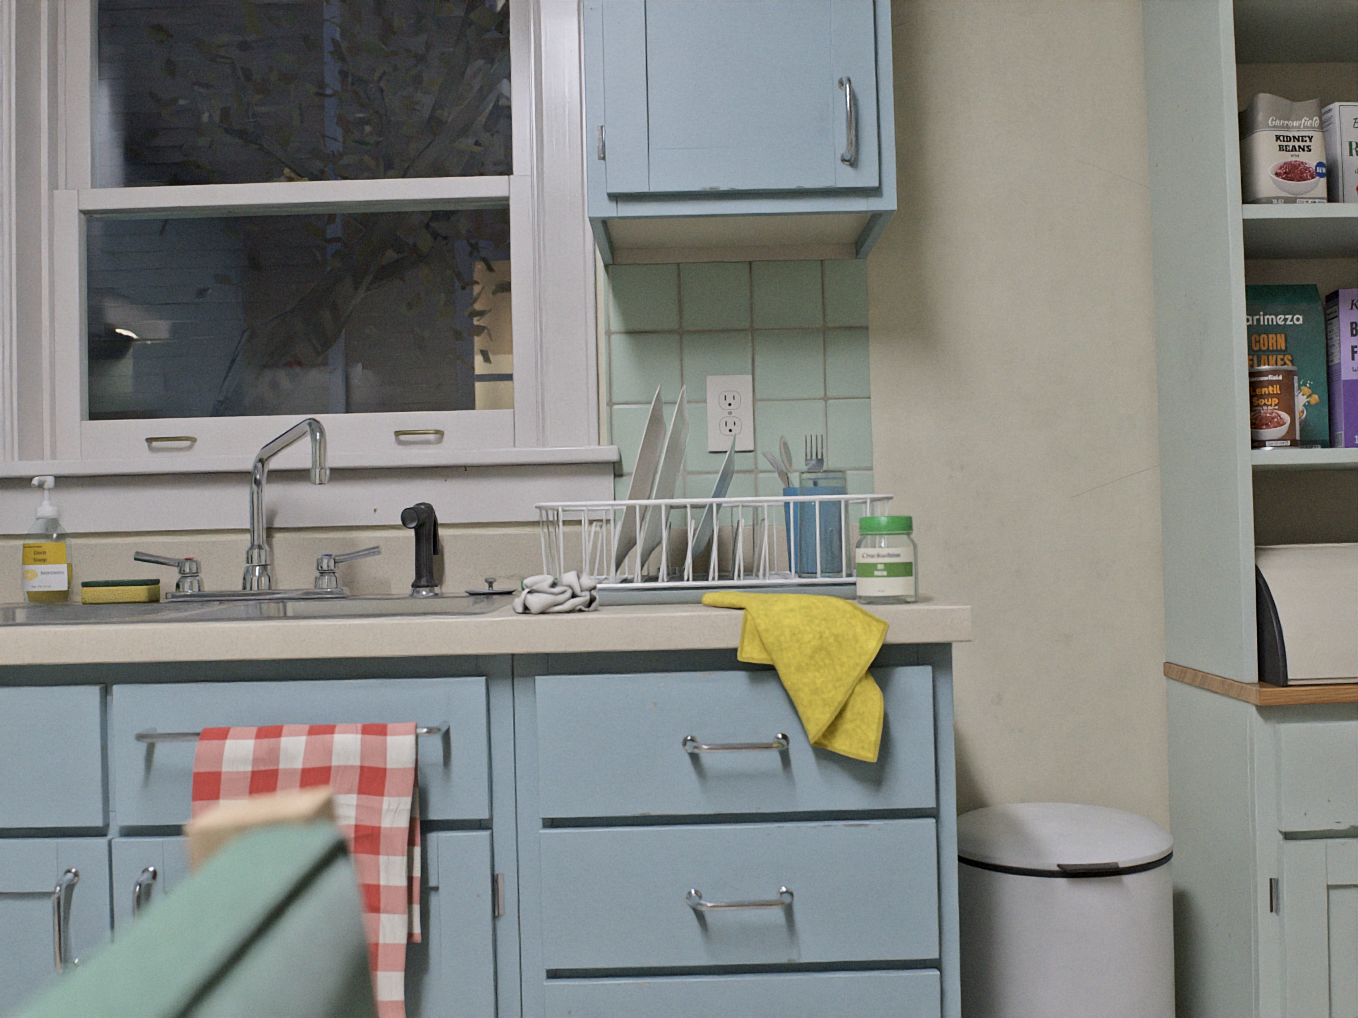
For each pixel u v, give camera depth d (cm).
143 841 138.1
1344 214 169.6
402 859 132.3
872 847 138.2
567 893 138.1
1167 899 170.1
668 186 167.1
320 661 140.4
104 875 138.0
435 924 138.8
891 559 140.8
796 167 167.1
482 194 209.6
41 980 138.6
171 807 138.1
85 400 211.0
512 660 140.8
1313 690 162.7
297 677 140.4
